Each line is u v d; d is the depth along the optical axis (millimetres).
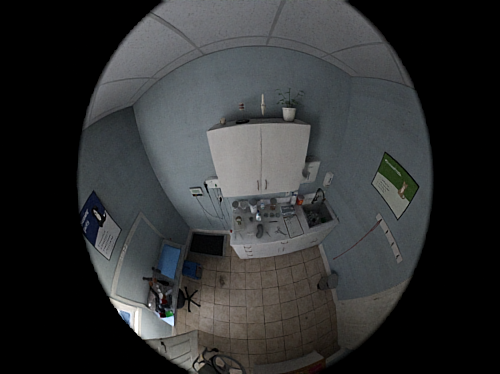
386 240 317
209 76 657
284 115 762
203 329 569
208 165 1196
